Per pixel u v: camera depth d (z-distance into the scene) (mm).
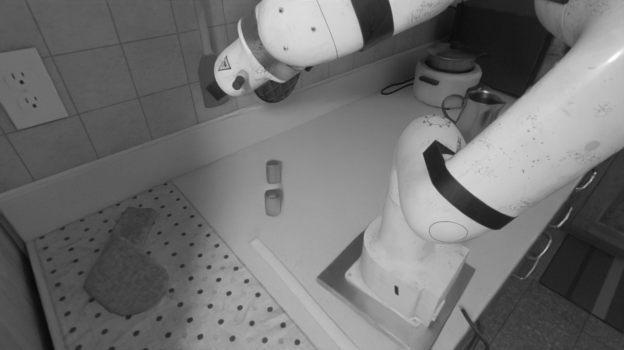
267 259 582
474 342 583
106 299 513
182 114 708
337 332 482
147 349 461
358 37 258
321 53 271
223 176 765
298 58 277
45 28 499
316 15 252
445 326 494
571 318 1460
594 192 1619
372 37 252
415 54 1198
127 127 644
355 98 1075
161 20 599
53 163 587
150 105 654
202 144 762
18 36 484
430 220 297
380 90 1151
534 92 231
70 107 566
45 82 524
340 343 471
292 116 918
